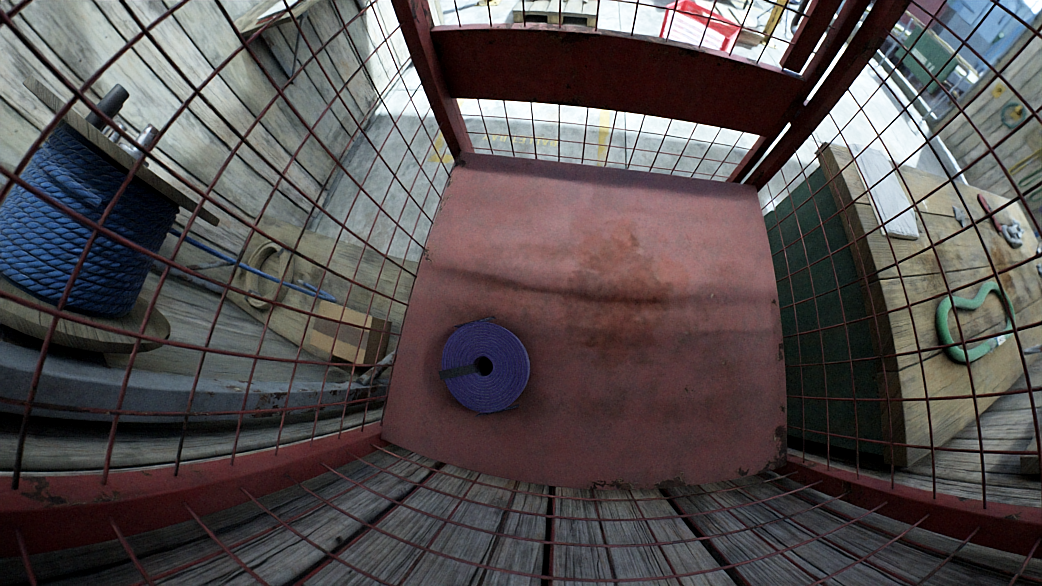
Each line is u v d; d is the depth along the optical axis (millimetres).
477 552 136
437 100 441
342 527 107
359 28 1336
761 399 302
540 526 195
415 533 138
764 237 457
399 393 302
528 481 252
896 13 183
